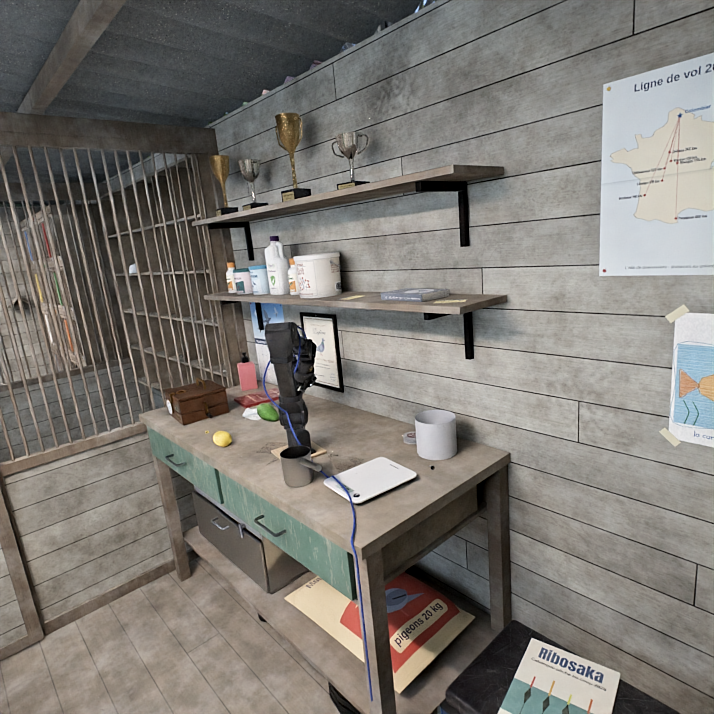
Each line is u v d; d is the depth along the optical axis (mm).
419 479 1369
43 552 2070
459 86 1337
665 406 1131
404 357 1733
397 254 1647
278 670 1816
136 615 2167
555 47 1134
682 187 1012
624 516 1264
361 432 1742
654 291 1095
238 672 1823
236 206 2355
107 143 2043
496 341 1433
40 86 1713
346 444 1652
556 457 1372
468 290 1466
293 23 1454
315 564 1282
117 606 2236
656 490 1189
